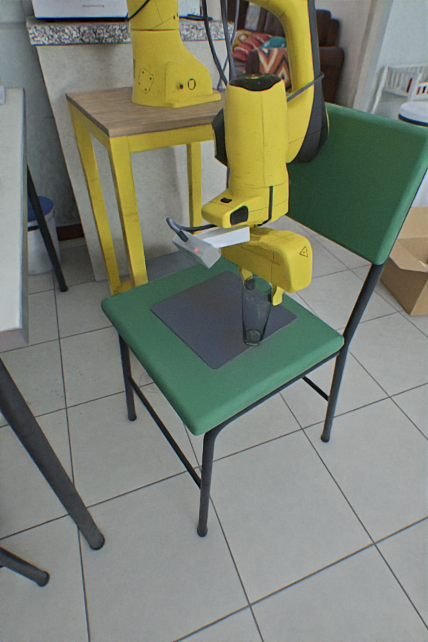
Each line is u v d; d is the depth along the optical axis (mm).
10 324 347
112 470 1008
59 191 1778
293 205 739
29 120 1556
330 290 1620
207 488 742
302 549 869
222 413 602
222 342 709
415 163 531
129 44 1113
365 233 627
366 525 909
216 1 5159
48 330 1419
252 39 3707
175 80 848
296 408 1162
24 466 1015
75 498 695
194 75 870
